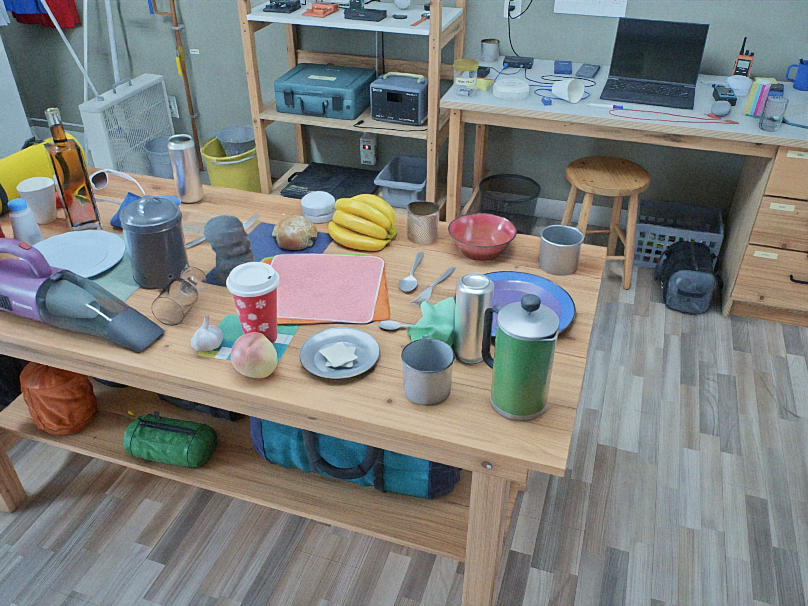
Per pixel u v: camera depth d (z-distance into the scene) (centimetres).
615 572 181.3
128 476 207.5
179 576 180.5
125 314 136.4
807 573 180.9
